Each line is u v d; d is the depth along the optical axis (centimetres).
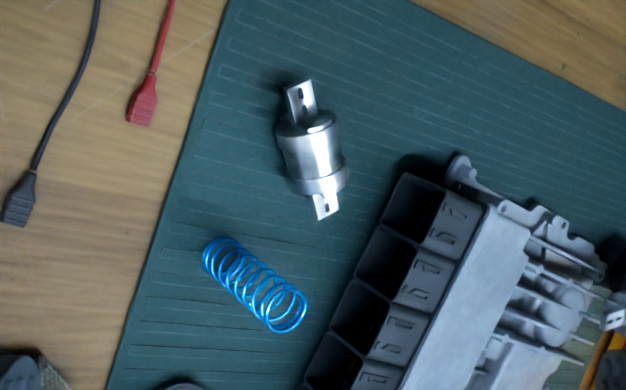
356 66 33.5
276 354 36.5
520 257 38.4
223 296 33.5
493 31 38.2
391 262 37.8
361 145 35.2
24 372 11.9
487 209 35.3
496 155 41.1
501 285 38.3
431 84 36.5
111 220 29.5
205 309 33.1
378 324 38.2
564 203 46.2
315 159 30.5
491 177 41.4
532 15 39.4
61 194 28.0
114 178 29.0
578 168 45.9
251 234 33.3
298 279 35.8
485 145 40.3
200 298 32.8
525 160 42.7
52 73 26.3
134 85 28.2
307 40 31.5
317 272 36.3
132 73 28.0
